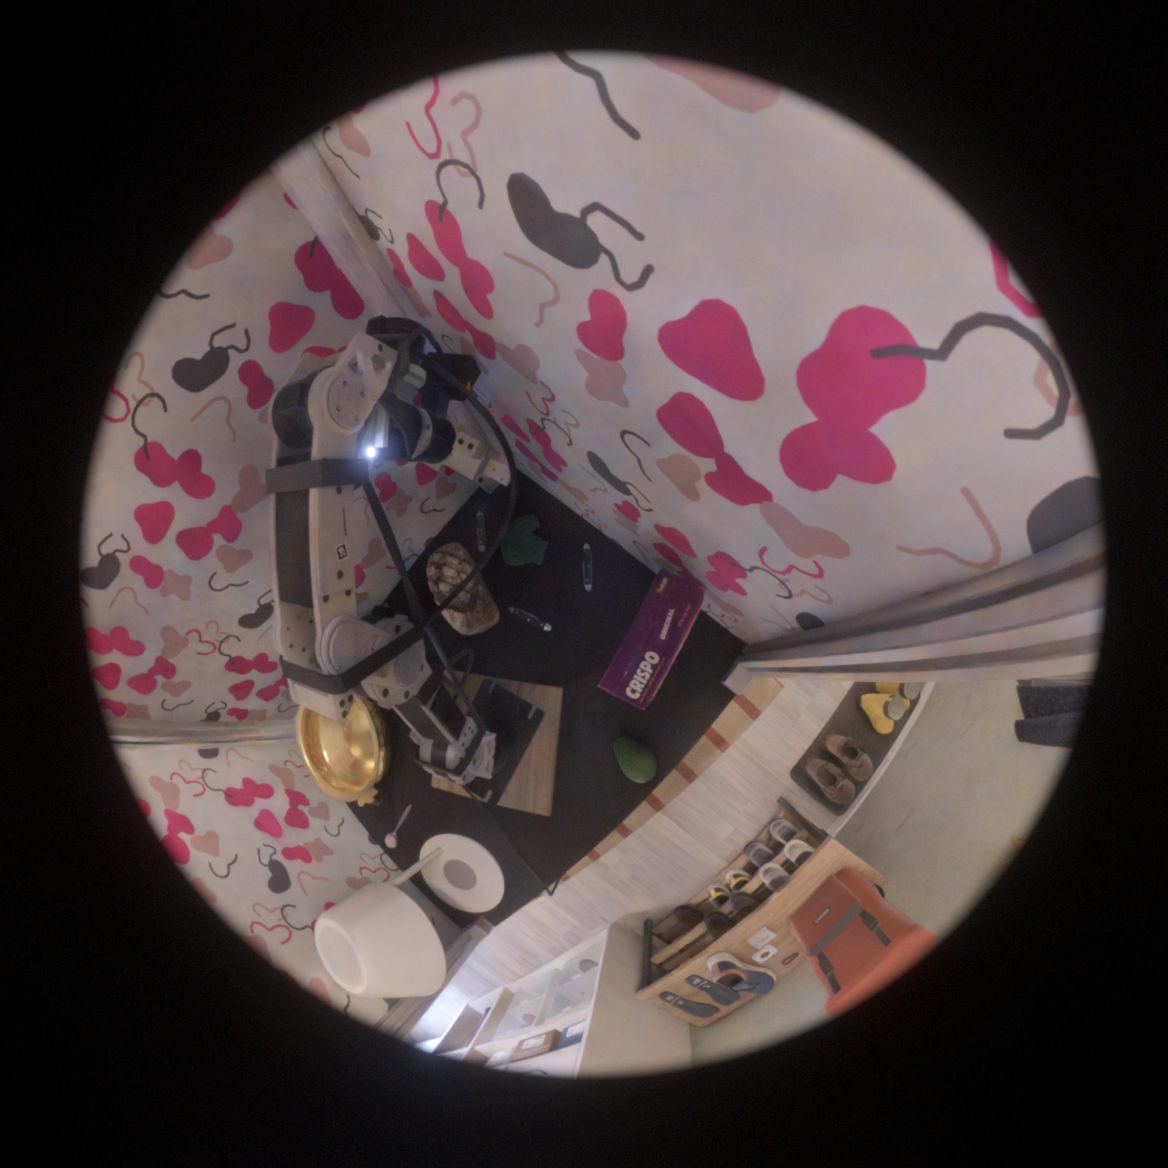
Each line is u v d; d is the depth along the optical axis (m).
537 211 0.136
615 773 0.570
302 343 0.295
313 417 0.194
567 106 0.069
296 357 0.300
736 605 0.470
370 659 0.257
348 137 0.108
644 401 0.243
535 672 0.638
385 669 0.287
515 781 0.575
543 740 0.590
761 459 0.204
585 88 0.058
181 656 0.329
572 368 0.268
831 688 1.214
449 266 0.231
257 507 0.366
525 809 0.558
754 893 0.902
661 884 1.089
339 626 0.227
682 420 0.231
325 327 0.305
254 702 0.514
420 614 0.332
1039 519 0.074
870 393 0.112
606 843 1.170
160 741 0.284
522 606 0.675
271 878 0.304
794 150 0.052
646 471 0.339
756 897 0.815
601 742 0.589
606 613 0.650
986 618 0.102
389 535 0.278
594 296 0.178
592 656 0.633
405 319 0.270
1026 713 0.483
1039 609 0.070
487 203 0.145
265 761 0.506
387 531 0.275
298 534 0.214
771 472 0.207
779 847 1.063
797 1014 0.379
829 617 0.293
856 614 0.252
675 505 0.357
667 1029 0.521
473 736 0.451
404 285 0.311
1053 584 0.070
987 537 0.105
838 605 0.265
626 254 0.136
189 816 0.255
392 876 0.518
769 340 0.130
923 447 0.108
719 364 0.165
